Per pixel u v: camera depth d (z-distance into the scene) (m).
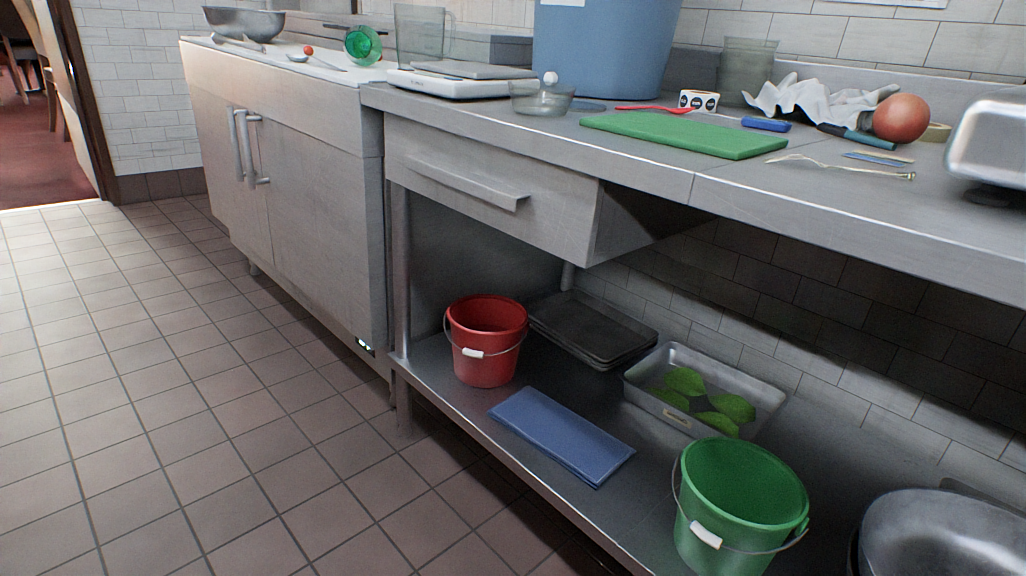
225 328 1.900
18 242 2.394
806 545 0.951
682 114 1.022
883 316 1.186
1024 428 1.058
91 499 1.232
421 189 1.055
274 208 1.625
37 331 1.802
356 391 1.643
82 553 1.114
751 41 1.234
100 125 2.692
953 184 0.652
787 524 0.779
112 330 1.839
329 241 1.397
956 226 0.496
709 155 0.701
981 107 0.536
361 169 1.176
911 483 1.105
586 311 1.600
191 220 2.768
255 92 1.485
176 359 1.721
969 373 1.099
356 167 1.189
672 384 1.340
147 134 2.851
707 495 0.981
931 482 1.112
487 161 0.893
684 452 0.898
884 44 1.060
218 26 1.709
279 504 1.257
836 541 0.963
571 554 1.195
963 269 0.458
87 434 1.408
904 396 1.197
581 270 1.802
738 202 0.584
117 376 1.625
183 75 2.863
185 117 2.942
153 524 1.187
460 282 1.507
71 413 1.472
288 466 1.361
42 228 2.547
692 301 1.525
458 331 1.223
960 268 0.459
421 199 1.304
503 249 1.580
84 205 2.847
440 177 0.943
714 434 1.129
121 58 2.660
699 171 0.621
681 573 0.884
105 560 1.105
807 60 1.163
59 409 1.483
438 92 0.964
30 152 3.636
